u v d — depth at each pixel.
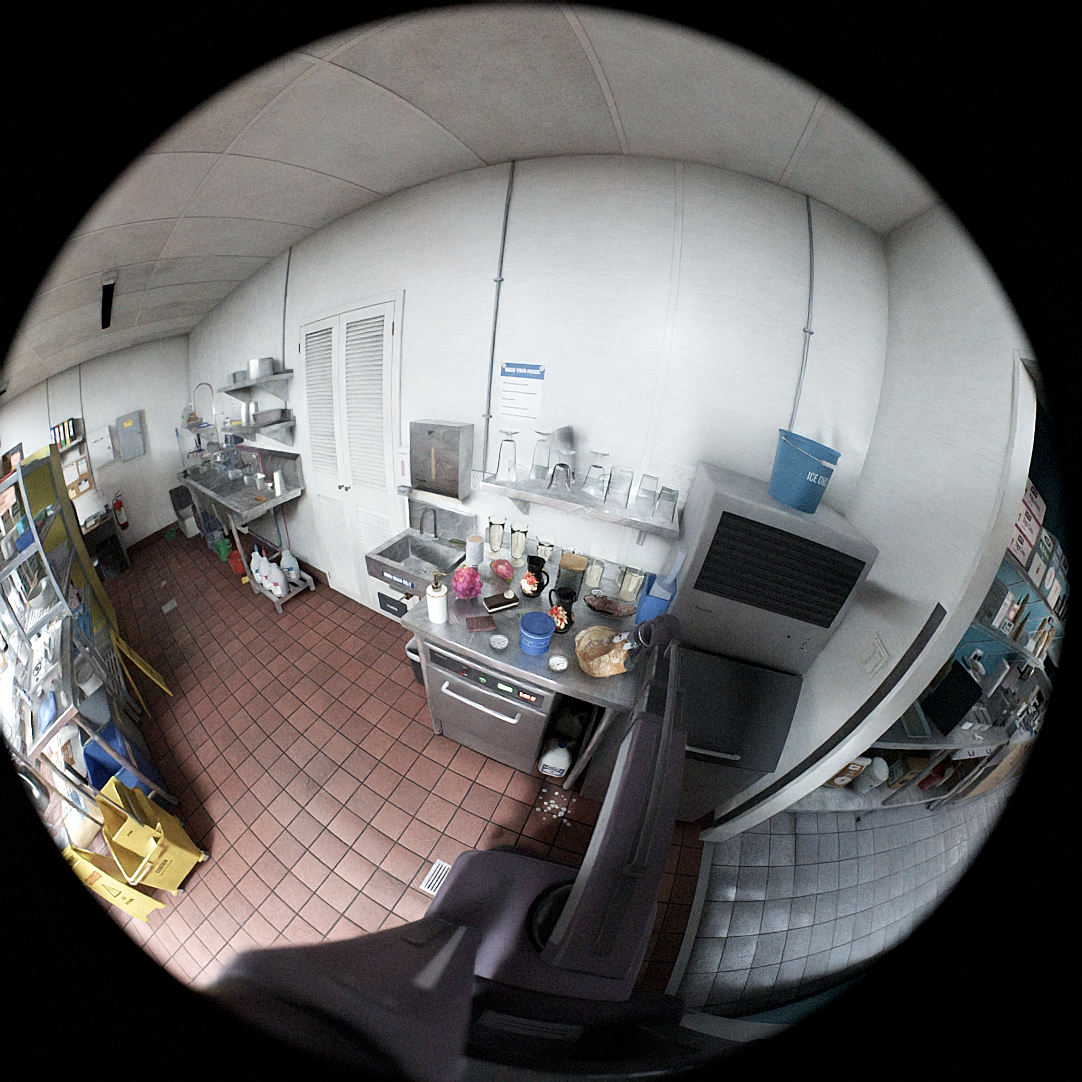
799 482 0.671
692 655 0.916
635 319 0.926
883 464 0.628
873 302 0.446
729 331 0.809
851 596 0.638
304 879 0.694
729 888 0.742
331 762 1.269
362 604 2.376
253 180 0.385
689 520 0.980
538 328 1.070
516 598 1.171
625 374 1.037
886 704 0.424
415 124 0.394
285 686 1.595
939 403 0.303
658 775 0.345
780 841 0.880
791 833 0.897
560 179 0.704
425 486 1.467
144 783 0.521
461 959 0.098
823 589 0.675
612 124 0.386
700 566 0.824
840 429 0.758
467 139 0.529
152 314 1.067
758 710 0.800
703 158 0.430
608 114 0.336
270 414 1.646
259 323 1.583
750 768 0.739
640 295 0.874
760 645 0.836
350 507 1.918
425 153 0.593
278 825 0.876
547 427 1.246
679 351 0.920
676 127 0.314
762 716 0.789
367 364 1.405
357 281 1.205
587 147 0.551
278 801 0.984
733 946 0.439
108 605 1.311
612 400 1.100
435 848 1.006
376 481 1.734
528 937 0.238
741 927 0.521
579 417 1.178
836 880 0.493
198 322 1.930
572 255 0.879
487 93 0.270
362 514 1.903
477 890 0.306
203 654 1.577
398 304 1.191
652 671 0.570
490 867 0.344
